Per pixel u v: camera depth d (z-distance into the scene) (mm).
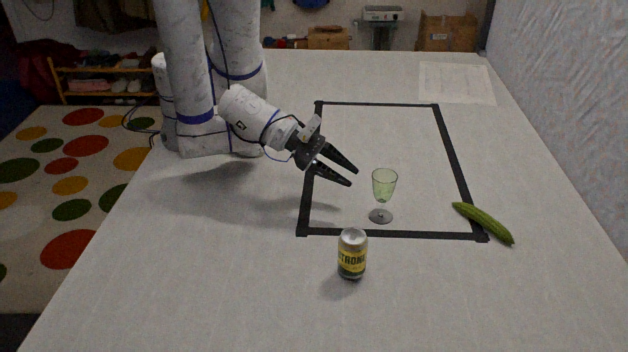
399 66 2076
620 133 1121
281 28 3630
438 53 2211
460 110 1723
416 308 974
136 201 1269
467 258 1095
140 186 1326
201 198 1281
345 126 1620
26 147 3153
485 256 1100
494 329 933
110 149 3136
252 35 1228
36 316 2019
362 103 1769
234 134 1226
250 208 1246
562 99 1413
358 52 2221
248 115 1138
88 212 2589
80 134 3300
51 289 2135
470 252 1111
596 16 1244
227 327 934
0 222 2519
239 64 1312
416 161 1438
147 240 1142
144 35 3663
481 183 1343
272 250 1114
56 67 3604
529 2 1685
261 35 3663
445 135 1570
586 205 1261
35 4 3527
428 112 1709
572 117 1350
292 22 3603
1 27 5278
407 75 1993
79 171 2919
